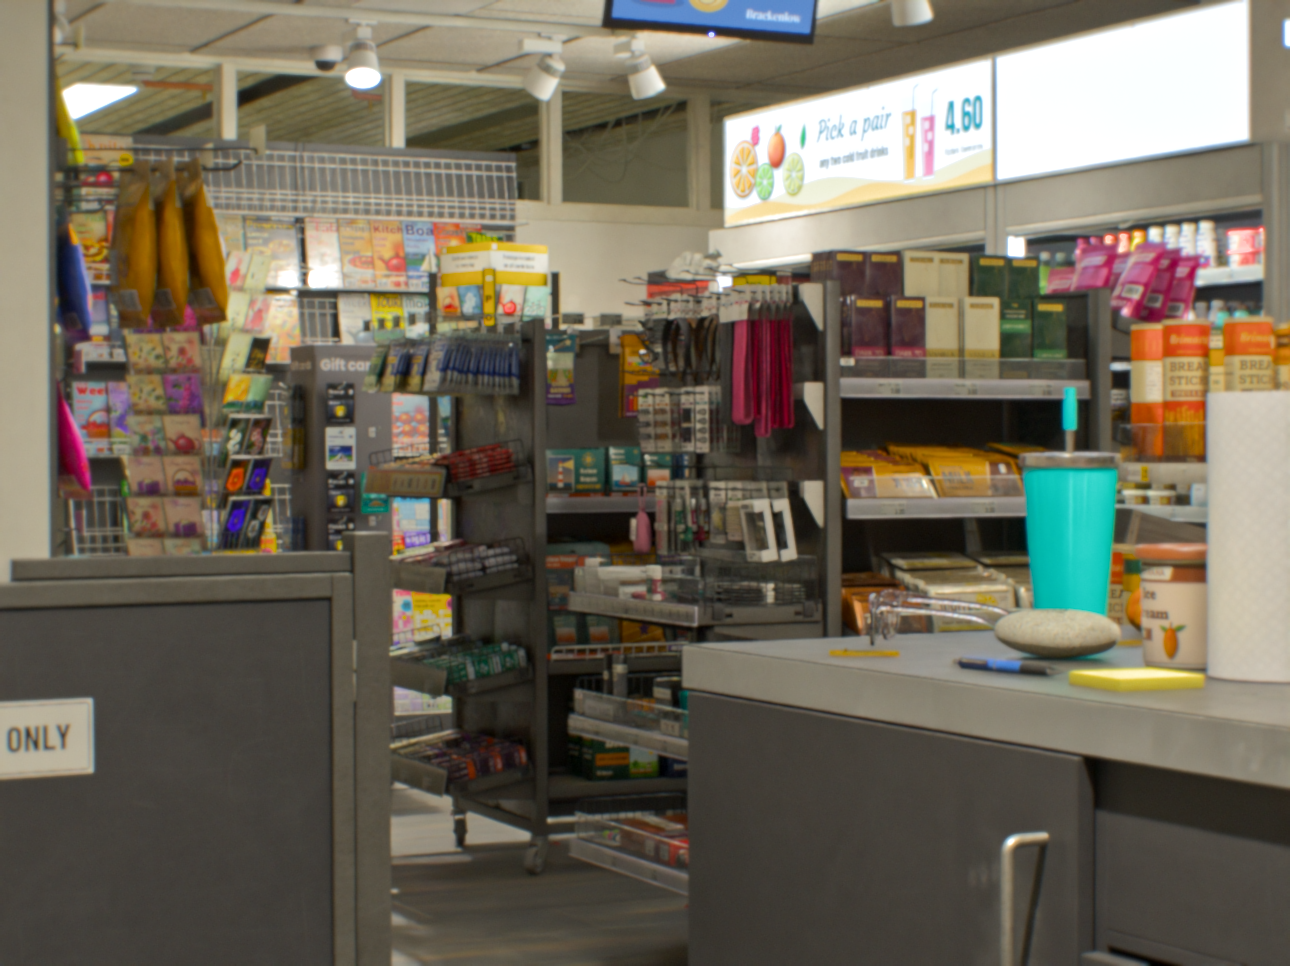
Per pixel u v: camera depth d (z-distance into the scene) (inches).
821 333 209.92
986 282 223.65
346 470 337.29
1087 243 333.66
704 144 437.72
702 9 261.70
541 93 370.95
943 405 228.09
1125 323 222.00
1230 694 78.14
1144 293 223.75
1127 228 337.92
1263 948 70.77
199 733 129.20
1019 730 79.86
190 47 390.12
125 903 127.29
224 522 329.09
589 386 285.12
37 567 128.28
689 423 219.92
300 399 337.51
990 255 223.80
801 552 213.88
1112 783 76.75
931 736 83.95
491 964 222.53
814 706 90.82
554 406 283.43
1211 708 73.95
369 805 135.82
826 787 89.83
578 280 427.70
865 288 218.55
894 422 225.98
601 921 242.84
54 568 128.66
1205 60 295.86
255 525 336.42
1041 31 378.29
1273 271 286.46
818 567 210.69
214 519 396.95
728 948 96.18
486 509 283.02
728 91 439.79
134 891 127.53
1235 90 291.27
